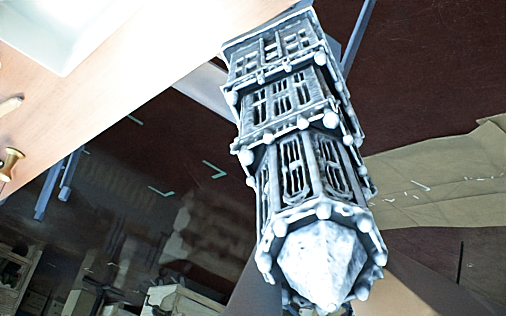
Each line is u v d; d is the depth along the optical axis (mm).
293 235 104
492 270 3432
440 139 2317
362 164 140
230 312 98
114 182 3833
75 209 4583
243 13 461
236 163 3104
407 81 2134
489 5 1713
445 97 2152
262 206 125
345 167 122
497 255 3230
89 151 3497
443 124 2302
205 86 1143
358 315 131
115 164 3563
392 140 2505
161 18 494
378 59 2072
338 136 139
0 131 810
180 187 3601
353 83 2234
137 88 606
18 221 5409
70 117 709
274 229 103
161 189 3715
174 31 505
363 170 138
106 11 499
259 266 106
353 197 111
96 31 513
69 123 725
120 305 7571
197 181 3450
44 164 875
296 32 207
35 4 517
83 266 6302
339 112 138
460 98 2132
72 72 613
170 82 579
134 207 4155
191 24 491
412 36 1923
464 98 2126
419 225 3148
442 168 2567
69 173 2046
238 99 182
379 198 3000
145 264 5478
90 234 5097
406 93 2197
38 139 797
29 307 8774
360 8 1878
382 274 107
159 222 4293
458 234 3130
